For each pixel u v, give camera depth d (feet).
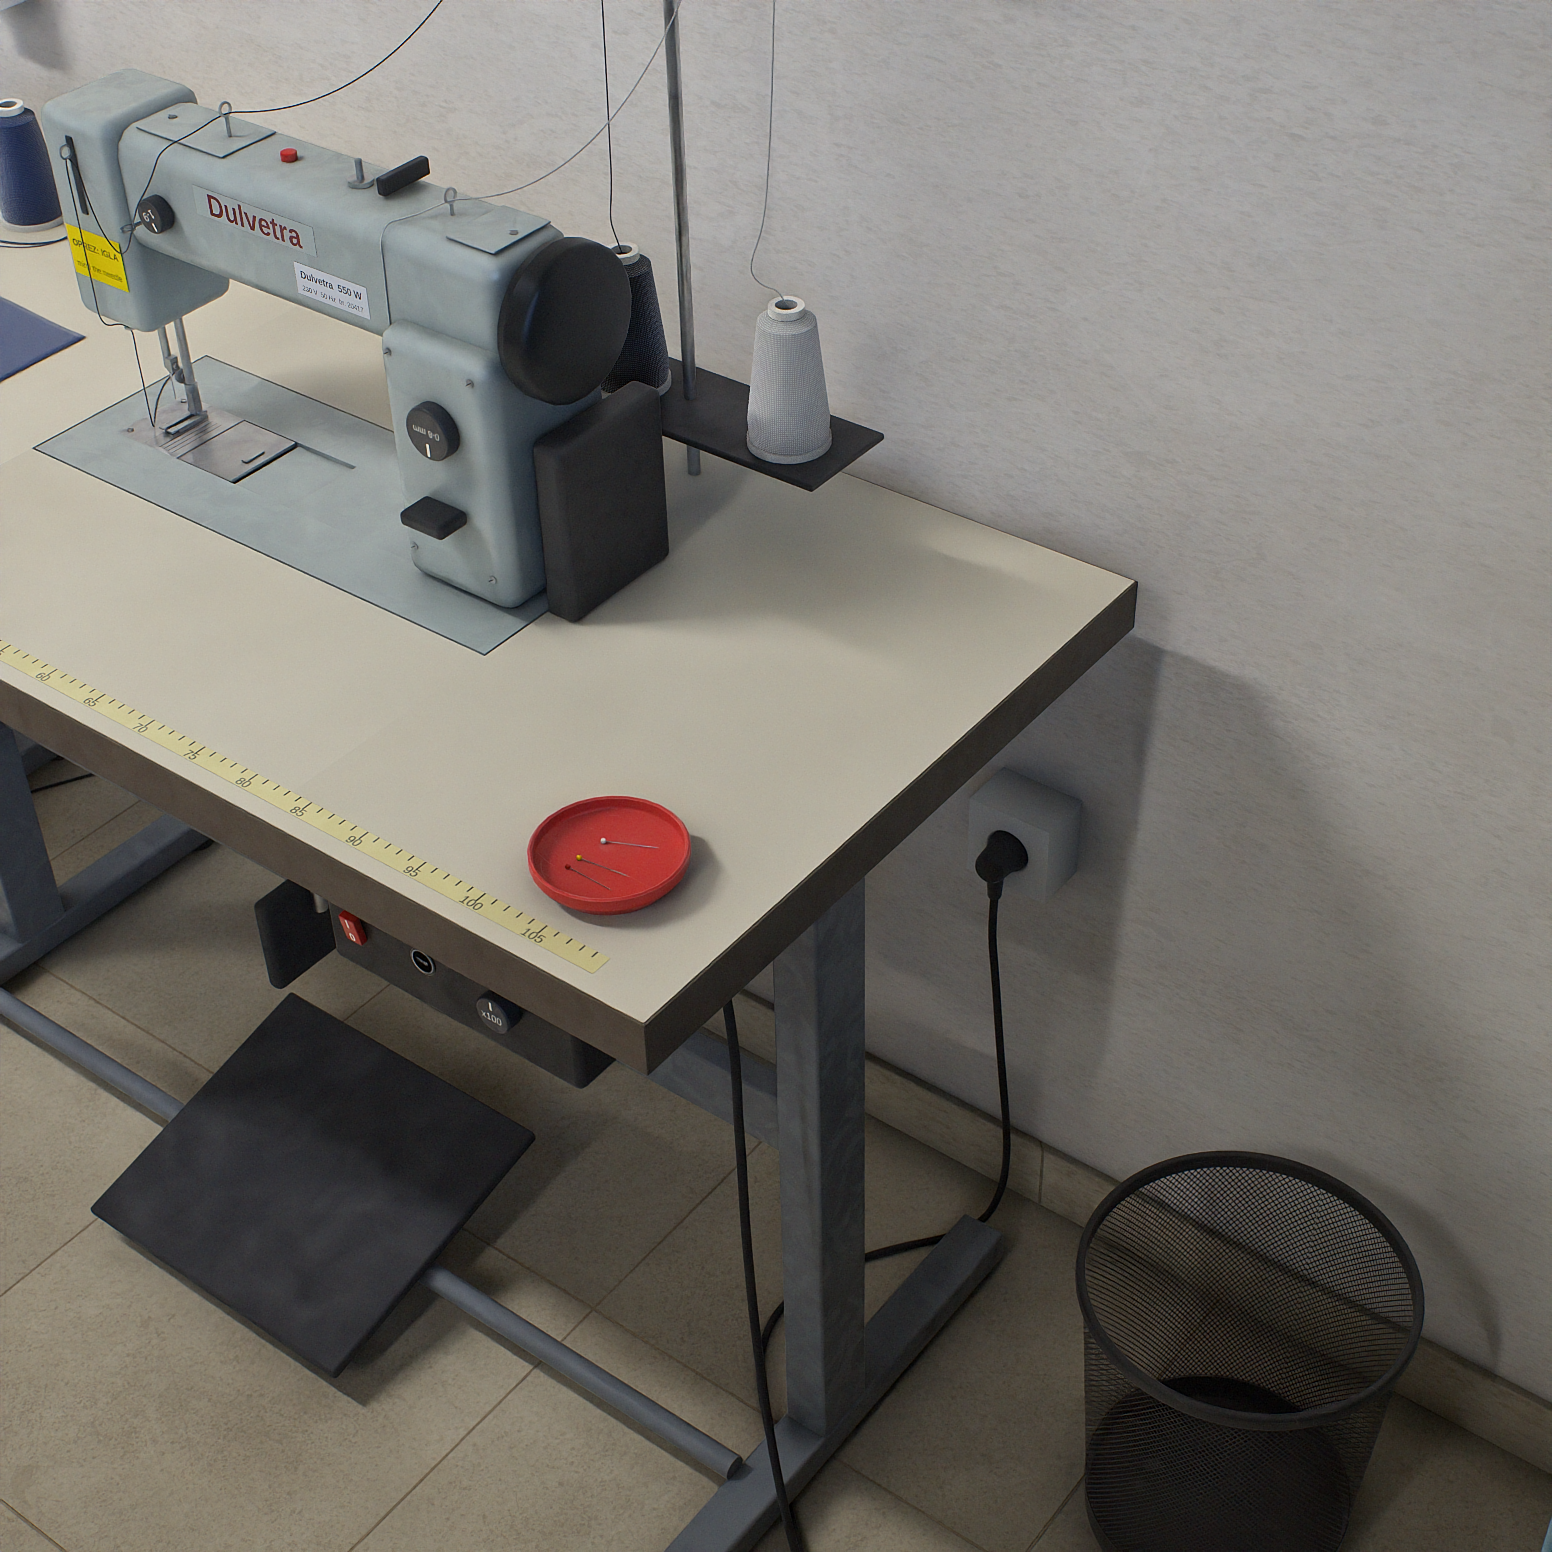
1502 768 5.449
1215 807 6.063
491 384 5.138
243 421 6.245
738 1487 6.405
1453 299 4.908
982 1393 6.803
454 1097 7.263
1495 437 5.015
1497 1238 6.245
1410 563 5.312
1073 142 5.281
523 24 6.127
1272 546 5.523
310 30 6.643
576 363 5.134
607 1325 7.022
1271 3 4.815
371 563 5.704
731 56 5.756
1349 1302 6.279
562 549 5.356
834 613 5.496
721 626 5.466
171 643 5.464
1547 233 4.707
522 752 5.117
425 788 5.028
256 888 8.587
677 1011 4.542
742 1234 5.630
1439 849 5.686
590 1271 7.182
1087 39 5.122
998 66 5.298
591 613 5.519
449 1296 6.899
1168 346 5.410
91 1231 7.349
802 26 5.577
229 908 8.506
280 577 5.666
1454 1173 6.218
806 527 5.784
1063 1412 6.746
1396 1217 6.439
